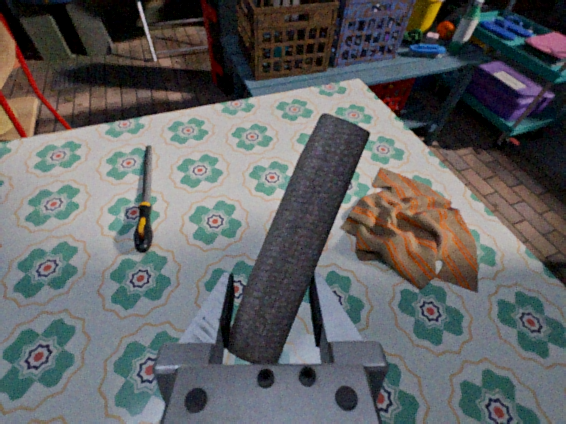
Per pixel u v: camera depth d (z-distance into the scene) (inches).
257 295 5.49
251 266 21.70
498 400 17.18
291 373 3.49
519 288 21.51
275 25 43.04
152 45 100.76
